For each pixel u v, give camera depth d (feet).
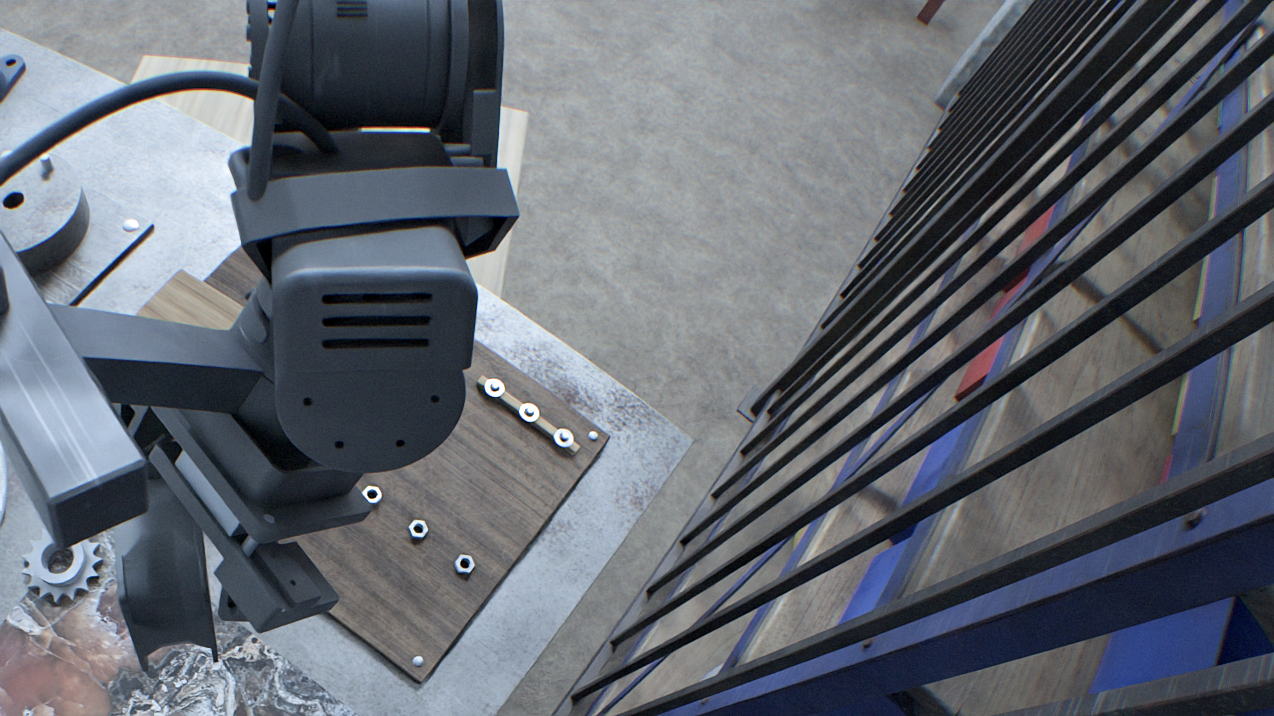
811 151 5.437
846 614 2.650
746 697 2.360
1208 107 1.076
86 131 2.454
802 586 2.698
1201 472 0.756
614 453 2.326
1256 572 0.791
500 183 0.792
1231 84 0.985
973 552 1.765
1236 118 1.086
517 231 5.235
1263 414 0.848
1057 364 1.852
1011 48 3.880
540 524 2.263
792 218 5.331
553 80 5.444
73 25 5.470
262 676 2.223
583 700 4.834
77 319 0.851
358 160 0.805
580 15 5.565
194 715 2.208
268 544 1.142
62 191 2.246
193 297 2.072
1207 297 1.043
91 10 5.495
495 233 0.896
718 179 5.355
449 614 2.227
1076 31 2.515
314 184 0.736
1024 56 3.453
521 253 5.211
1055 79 2.421
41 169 2.257
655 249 5.246
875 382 2.692
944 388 2.823
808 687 2.042
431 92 0.746
